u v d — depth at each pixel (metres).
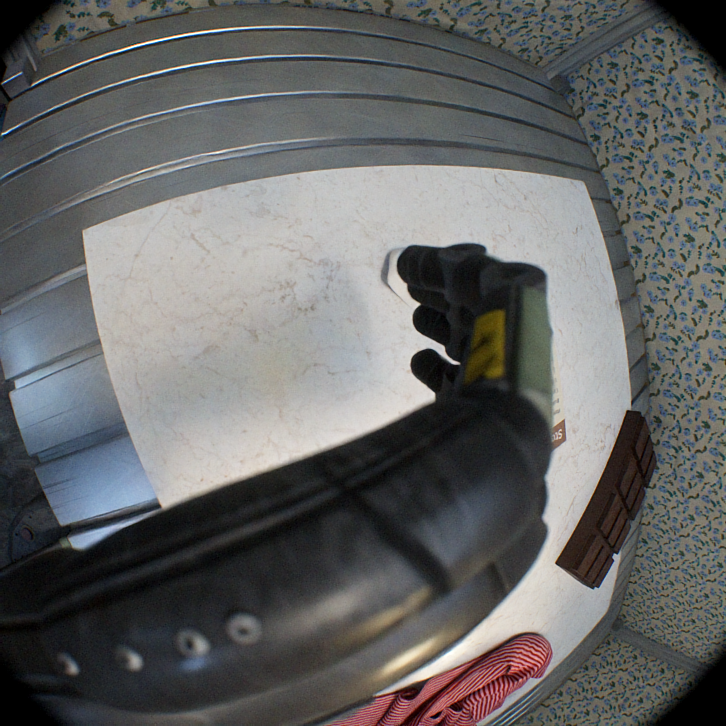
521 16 0.242
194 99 0.187
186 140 0.189
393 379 0.249
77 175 0.157
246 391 0.210
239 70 0.199
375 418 0.244
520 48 0.320
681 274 0.338
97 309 0.171
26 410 0.149
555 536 0.342
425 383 0.132
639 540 0.493
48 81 0.129
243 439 0.209
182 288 0.194
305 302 0.224
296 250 0.222
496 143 0.302
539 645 0.316
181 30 0.172
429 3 0.232
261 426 0.213
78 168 0.157
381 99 0.257
